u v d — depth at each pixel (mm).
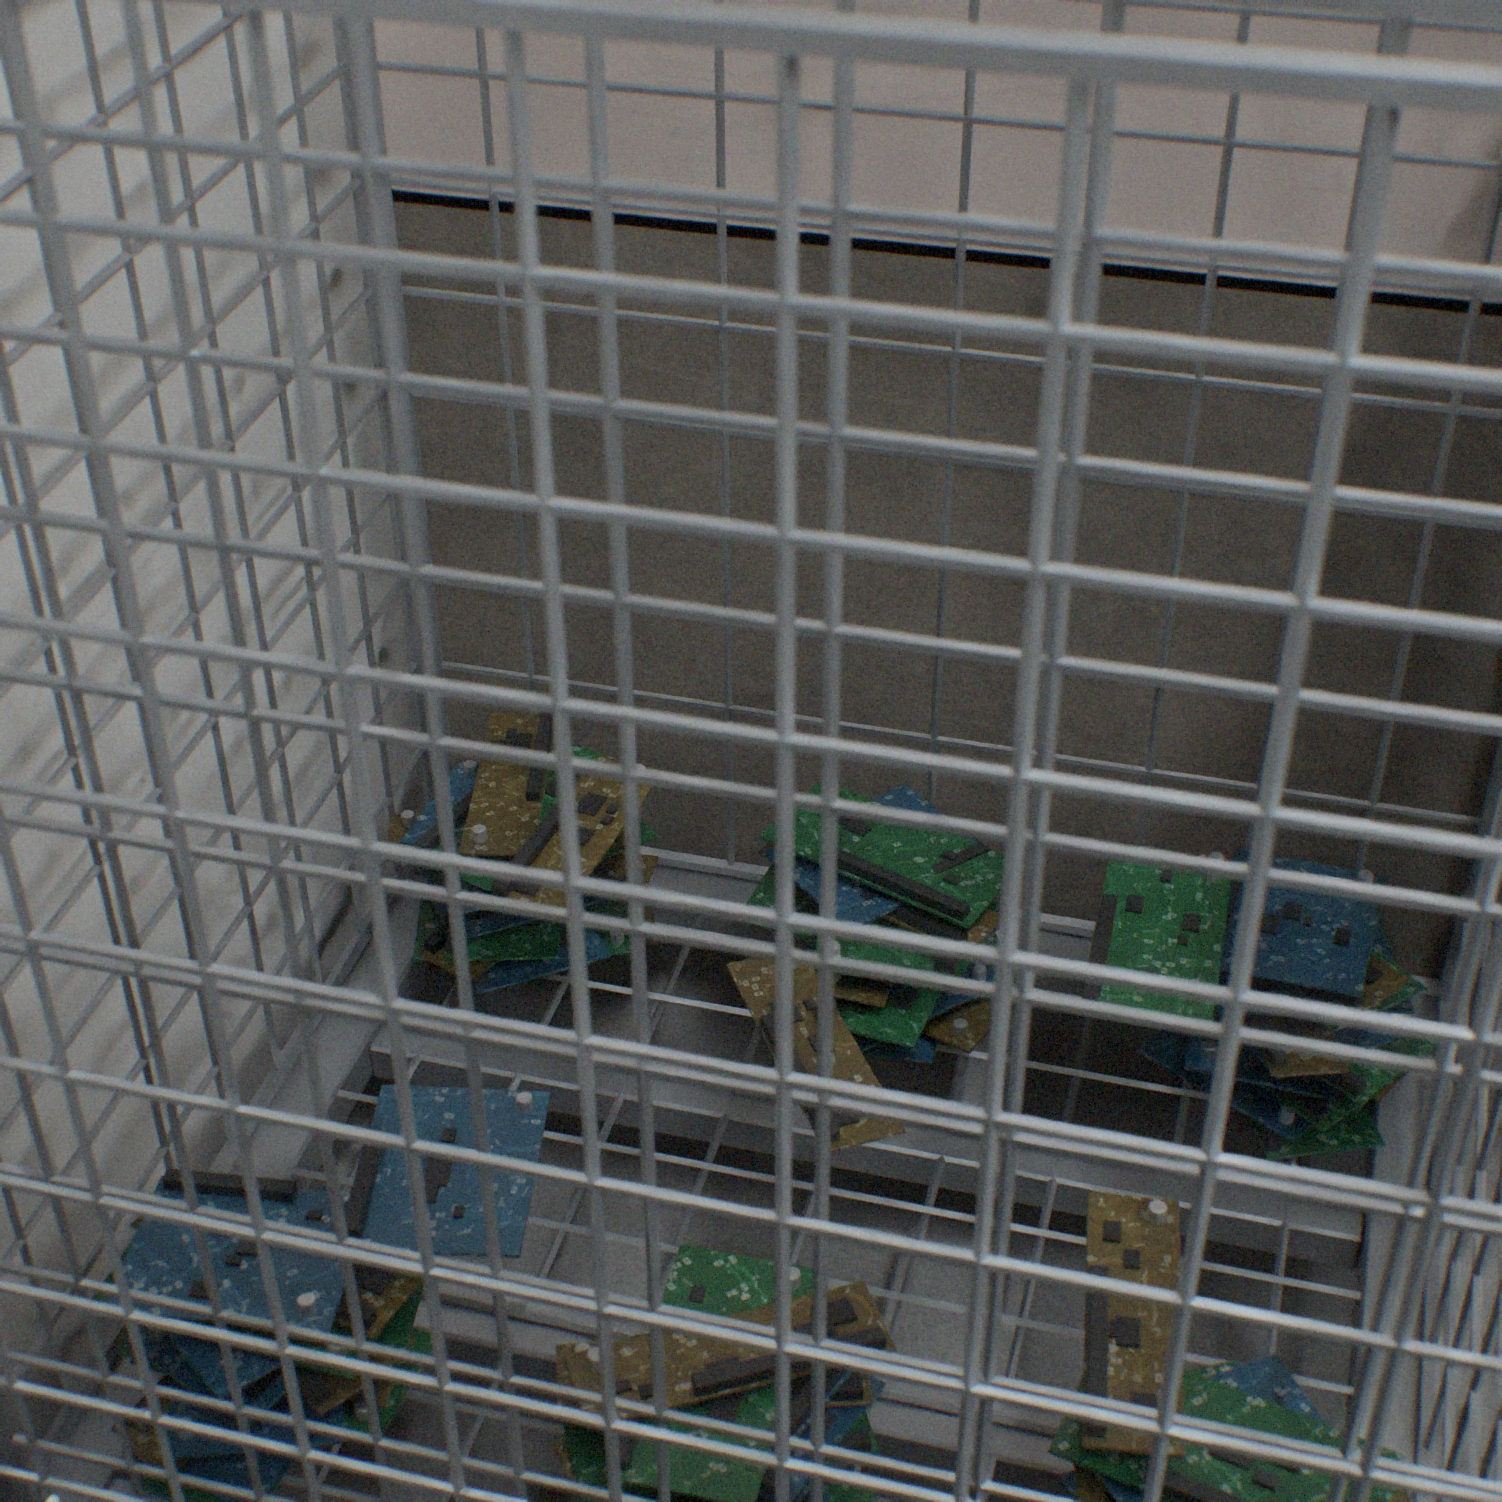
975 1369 710
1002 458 574
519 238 516
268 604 1227
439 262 525
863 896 1220
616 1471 796
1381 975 1167
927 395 1264
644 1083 749
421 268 526
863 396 1276
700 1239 1300
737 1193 1327
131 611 615
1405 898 621
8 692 987
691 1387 958
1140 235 531
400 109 1248
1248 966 584
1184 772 1369
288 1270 1010
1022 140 1163
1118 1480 917
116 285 1022
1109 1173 1208
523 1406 786
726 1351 973
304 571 1196
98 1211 785
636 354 1299
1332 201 1138
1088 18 1117
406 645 1360
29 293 954
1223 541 1269
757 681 1416
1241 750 1348
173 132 1049
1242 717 1334
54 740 1031
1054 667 607
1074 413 561
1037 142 1161
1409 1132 1222
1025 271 1205
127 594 612
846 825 1253
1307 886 628
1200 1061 1208
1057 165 1165
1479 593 1245
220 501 653
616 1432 781
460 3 483
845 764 1436
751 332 1171
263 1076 1321
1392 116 447
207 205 1092
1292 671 527
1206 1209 641
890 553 538
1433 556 1239
